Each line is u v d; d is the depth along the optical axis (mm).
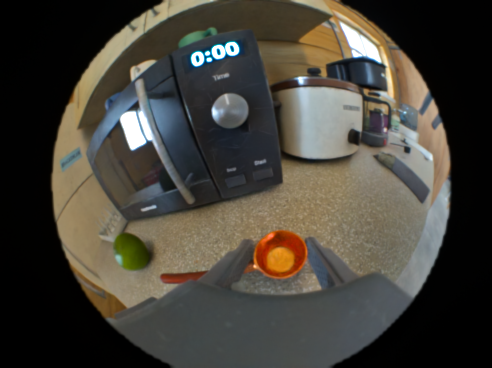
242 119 113
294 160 284
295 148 250
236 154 158
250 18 93
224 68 90
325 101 153
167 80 81
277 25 128
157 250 141
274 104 204
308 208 160
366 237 89
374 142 242
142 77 62
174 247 146
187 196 133
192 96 104
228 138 143
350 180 177
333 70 245
